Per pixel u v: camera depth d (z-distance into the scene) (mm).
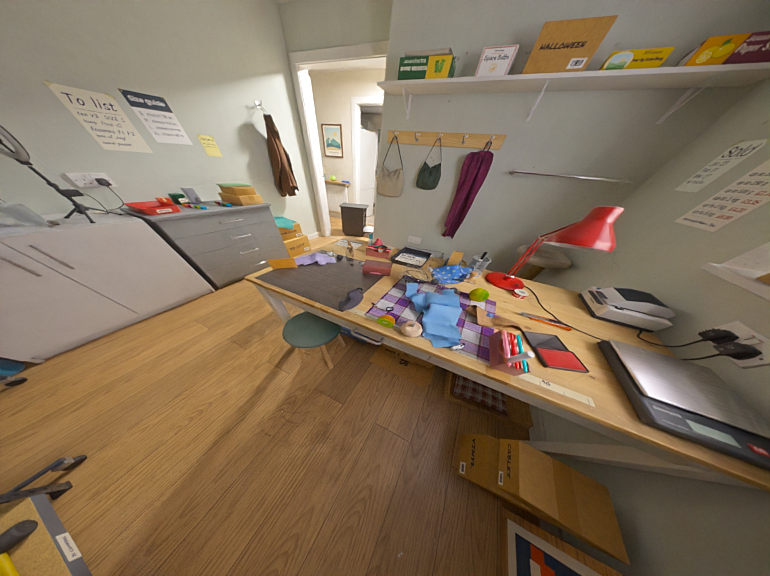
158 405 854
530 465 545
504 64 889
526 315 636
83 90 900
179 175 1304
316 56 1416
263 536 586
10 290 794
